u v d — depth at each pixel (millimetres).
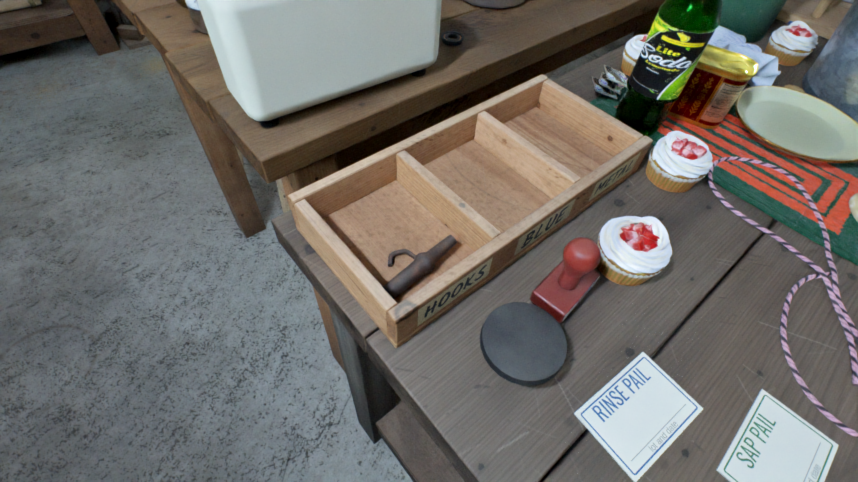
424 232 448
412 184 467
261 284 1235
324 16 444
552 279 406
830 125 615
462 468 333
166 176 1478
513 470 321
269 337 1136
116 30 2019
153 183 1454
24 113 1639
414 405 355
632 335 398
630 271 406
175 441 968
